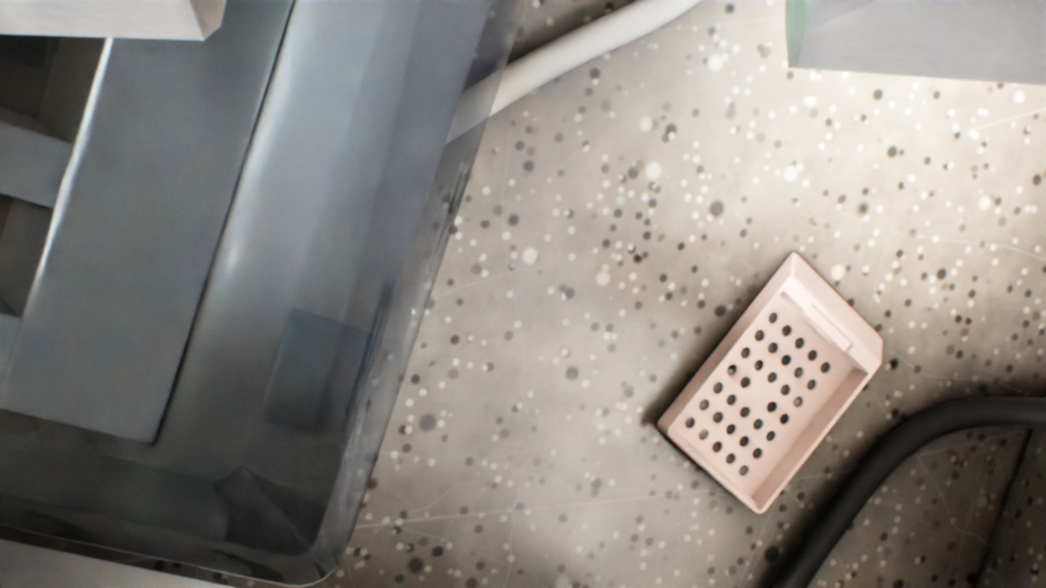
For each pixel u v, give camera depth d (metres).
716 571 0.410
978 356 0.421
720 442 0.403
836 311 0.400
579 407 0.389
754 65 0.385
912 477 0.423
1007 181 0.413
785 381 0.404
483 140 0.368
